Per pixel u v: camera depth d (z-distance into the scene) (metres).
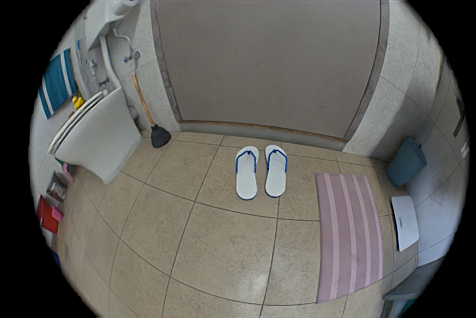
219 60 0.376
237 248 0.323
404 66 0.146
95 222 0.260
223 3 0.203
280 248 0.320
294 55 0.322
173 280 0.223
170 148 0.613
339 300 0.148
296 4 0.178
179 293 0.194
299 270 0.263
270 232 0.357
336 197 0.418
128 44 0.276
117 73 0.398
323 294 0.184
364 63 0.247
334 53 0.271
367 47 0.196
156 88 0.497
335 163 0.537
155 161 0.551
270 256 0.304
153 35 0.271
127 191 0.422
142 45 0.305
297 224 0.369
